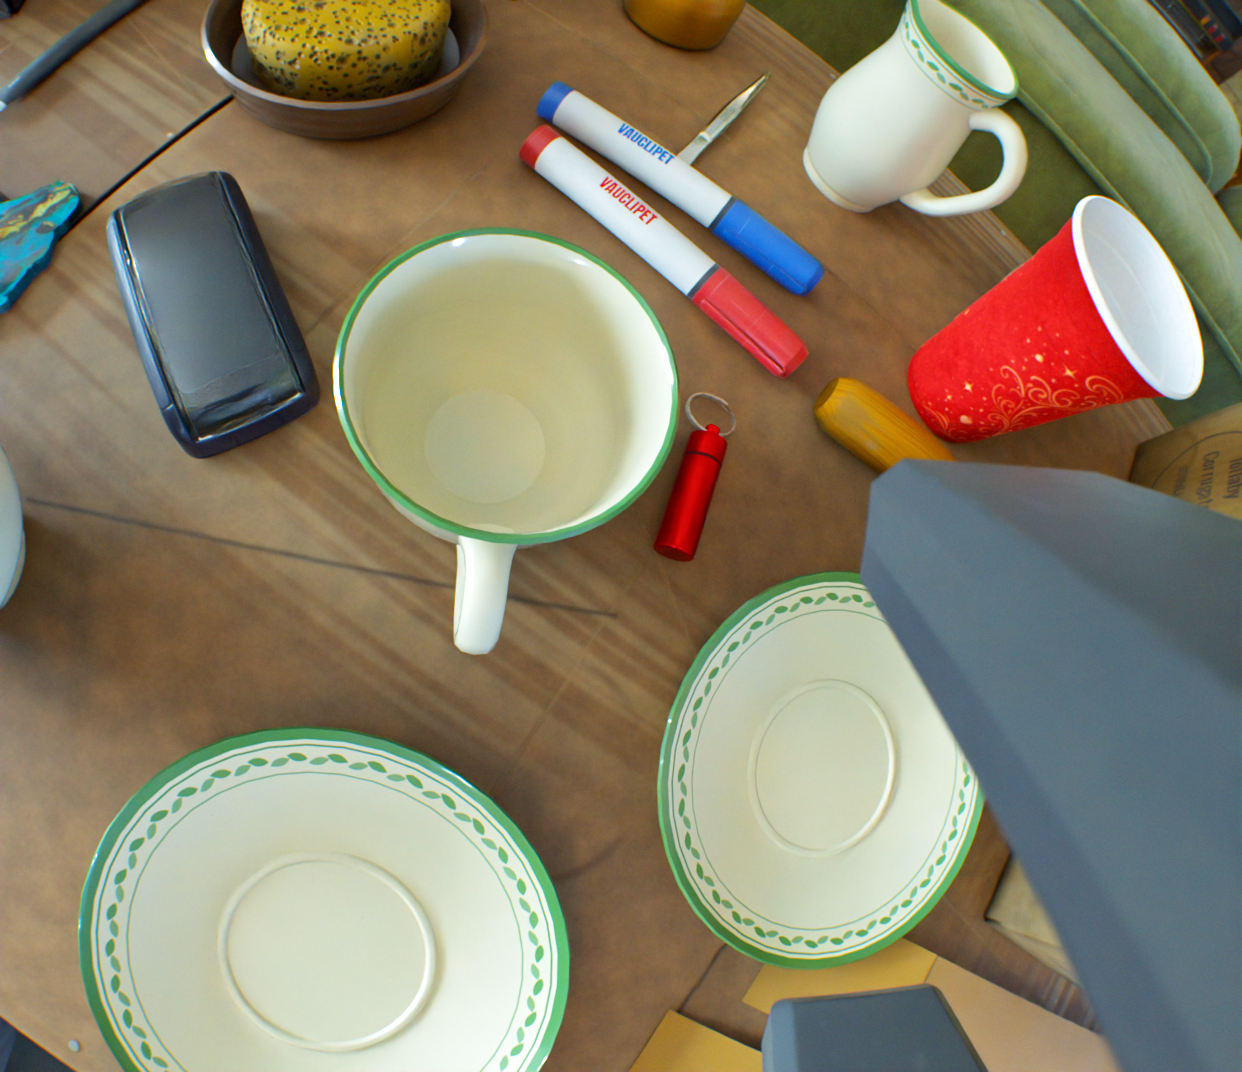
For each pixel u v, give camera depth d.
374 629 0.192
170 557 0.174
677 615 0.225
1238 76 1.674
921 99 0.219
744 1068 0.193
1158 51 0.325
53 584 0.160
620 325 0.178
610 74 0.261
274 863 0.163
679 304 0.248
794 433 0.254
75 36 0.176
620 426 0.194
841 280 0.280
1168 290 0.205
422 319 0.179
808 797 0.222
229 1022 0.148
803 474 0.252
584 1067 0.186
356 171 0.214
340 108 0.189
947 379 0.254
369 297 0.147
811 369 0.263
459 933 0.176
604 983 0.194
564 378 0.205
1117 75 0.351
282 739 0.161
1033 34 0.317
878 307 0.285
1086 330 0.184
